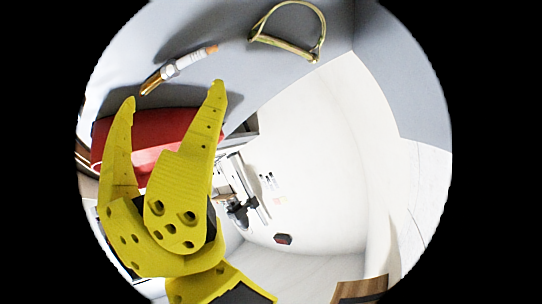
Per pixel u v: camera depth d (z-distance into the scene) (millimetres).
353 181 547
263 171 979
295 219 882
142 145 52
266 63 93
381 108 116
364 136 301
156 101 63
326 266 569
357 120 313
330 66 254
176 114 86
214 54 58
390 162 138
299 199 820
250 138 882
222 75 87
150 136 59
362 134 318
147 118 58
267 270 820
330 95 536
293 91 668
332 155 615
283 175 865
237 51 65
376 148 214
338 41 65
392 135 107
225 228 1531
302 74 134
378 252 131
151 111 62
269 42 56
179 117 88
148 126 59
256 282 633
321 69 383
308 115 654
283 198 910
